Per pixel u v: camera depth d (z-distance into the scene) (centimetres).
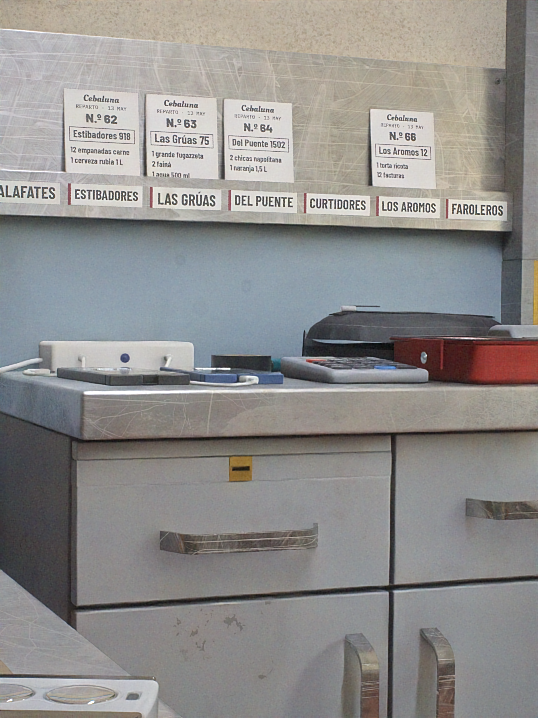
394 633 131.8
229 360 149.3
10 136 151.4
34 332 153.6
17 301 152.8
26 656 36.7
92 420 118.7
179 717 31.6
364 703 126.9
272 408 124.4
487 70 171.7
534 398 133.9
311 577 128.5
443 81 169.6
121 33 155.8
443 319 154.5
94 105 154.3
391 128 167.1
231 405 123.1
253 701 126.9
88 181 152.7
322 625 129.1
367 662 127.1
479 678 135.1
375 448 130.4
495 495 135.1
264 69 161.5
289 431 125.1
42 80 152.5
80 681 28.2
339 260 166.1
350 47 165.7
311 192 162.0
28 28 152.2
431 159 168.7
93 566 121.2
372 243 167.6
